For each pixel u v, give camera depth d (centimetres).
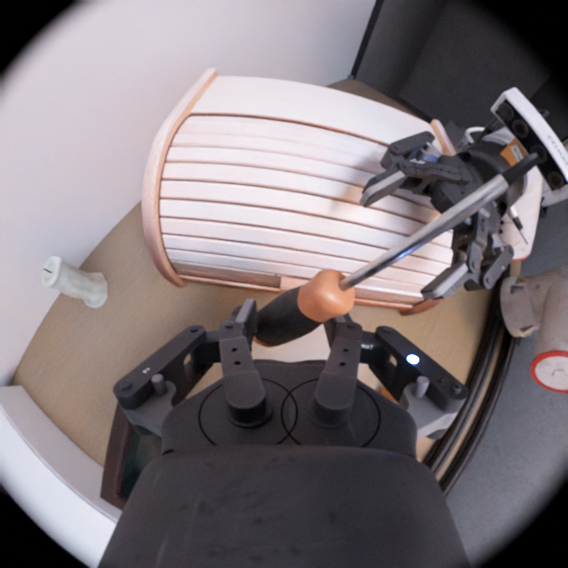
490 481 28.1
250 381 6.3
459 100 141.8
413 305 30.4
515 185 10.8
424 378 6.7
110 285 30.2
